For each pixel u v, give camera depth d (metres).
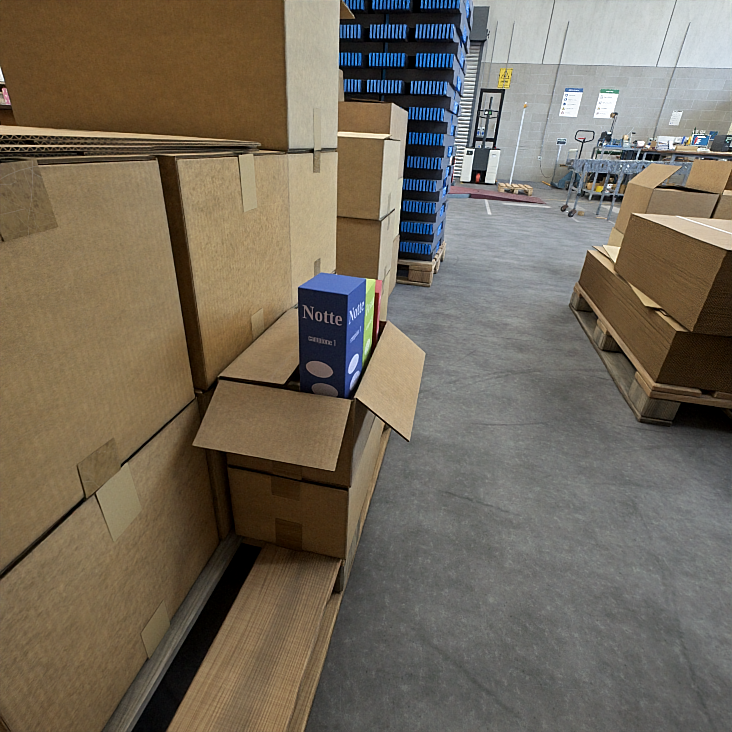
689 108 9.997
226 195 0.597
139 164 0.435
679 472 1.216
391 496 1.077
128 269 0.440
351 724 0.653
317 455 0.553
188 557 0.653
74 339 0.389
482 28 9.943
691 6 9.242
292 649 0.609
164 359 0.520
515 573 0.900
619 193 7.926
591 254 2.228
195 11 0.713
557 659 0.752
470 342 1.947
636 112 10.243
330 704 0.675
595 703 0.695
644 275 1.595
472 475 1.161
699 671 0.746
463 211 5.806
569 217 5.809
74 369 0.394
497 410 1.455
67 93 0.816
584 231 4.842
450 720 0.664
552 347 1.943
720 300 1.207
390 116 1.747
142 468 0.516
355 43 2.267
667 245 1.459
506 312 2.326
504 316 2.269
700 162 2.775
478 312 2.304
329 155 1.027
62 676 0.437
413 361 0.797
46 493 0.385
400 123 2.017
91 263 0.395
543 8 9.782
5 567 0.365
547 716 0.676
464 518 1.026
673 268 1.400
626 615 0.830
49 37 0.777
